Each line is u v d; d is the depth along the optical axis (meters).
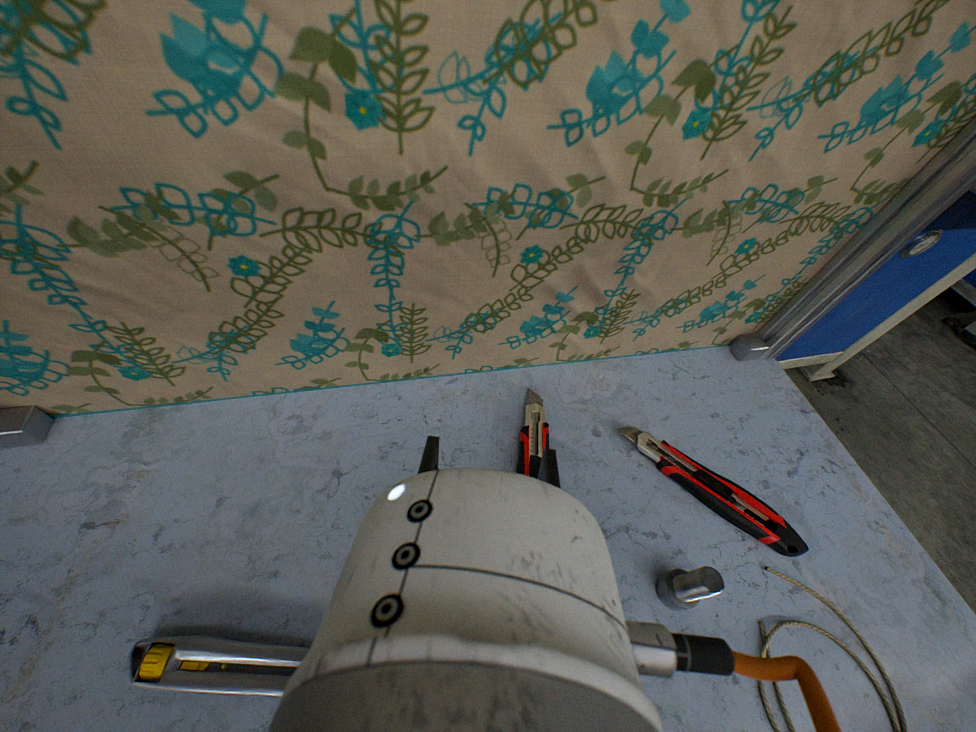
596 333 0.463
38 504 0.338
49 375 0.339
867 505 0.433
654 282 0.411
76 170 0.224
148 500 0.350
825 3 0.237
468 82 0.230
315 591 0.325
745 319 0.509
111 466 0.363
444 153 0.260
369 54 0.210
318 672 0.068
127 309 0.304
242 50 0.198
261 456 0.385
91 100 0.201
